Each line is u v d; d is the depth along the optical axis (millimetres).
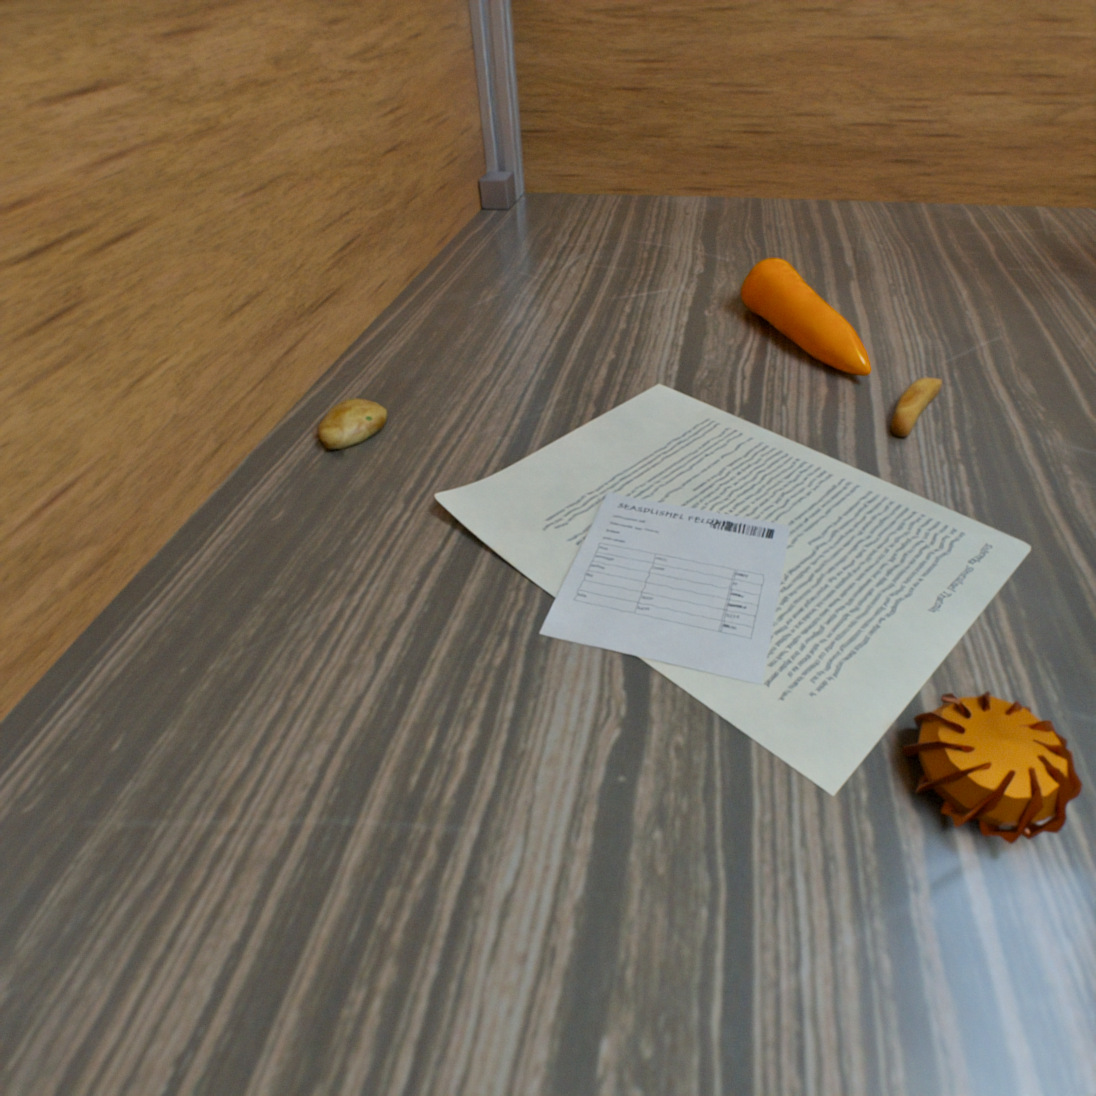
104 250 358
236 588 391
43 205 322
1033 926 248
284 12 475
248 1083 221
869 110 815
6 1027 234
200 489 448
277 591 389
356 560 406
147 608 382
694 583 381
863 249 752
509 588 385
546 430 502
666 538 409
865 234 787
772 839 276
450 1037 229
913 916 252
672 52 813
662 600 373
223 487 464
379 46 605
